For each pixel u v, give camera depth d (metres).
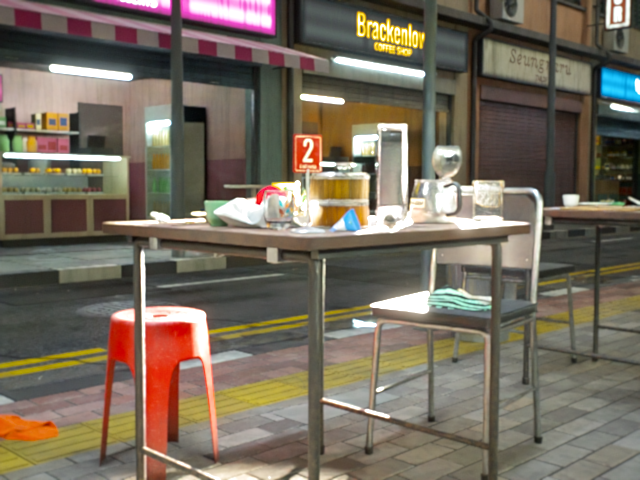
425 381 3.394
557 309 5.416
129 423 2.791
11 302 5.632
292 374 3.525
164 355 2.240
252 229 1.659
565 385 3.341
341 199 1.669
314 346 1.520
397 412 2.931
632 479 2.268
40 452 2.484
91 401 3.071
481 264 2.666
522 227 1.949
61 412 2.919
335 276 7.323
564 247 10.954
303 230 1.509
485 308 2.362
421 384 3.344
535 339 2.525
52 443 2.573
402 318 2.385
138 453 1.988
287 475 2.289
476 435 2.661
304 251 1.530
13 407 2.981
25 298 5.834
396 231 1.605
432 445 2.556
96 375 3.536
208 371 2.372
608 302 5.768
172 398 2.554
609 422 2.823
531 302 2.519
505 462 2.400
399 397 3.132
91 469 2.331
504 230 1.891
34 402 3.059
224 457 2.437
